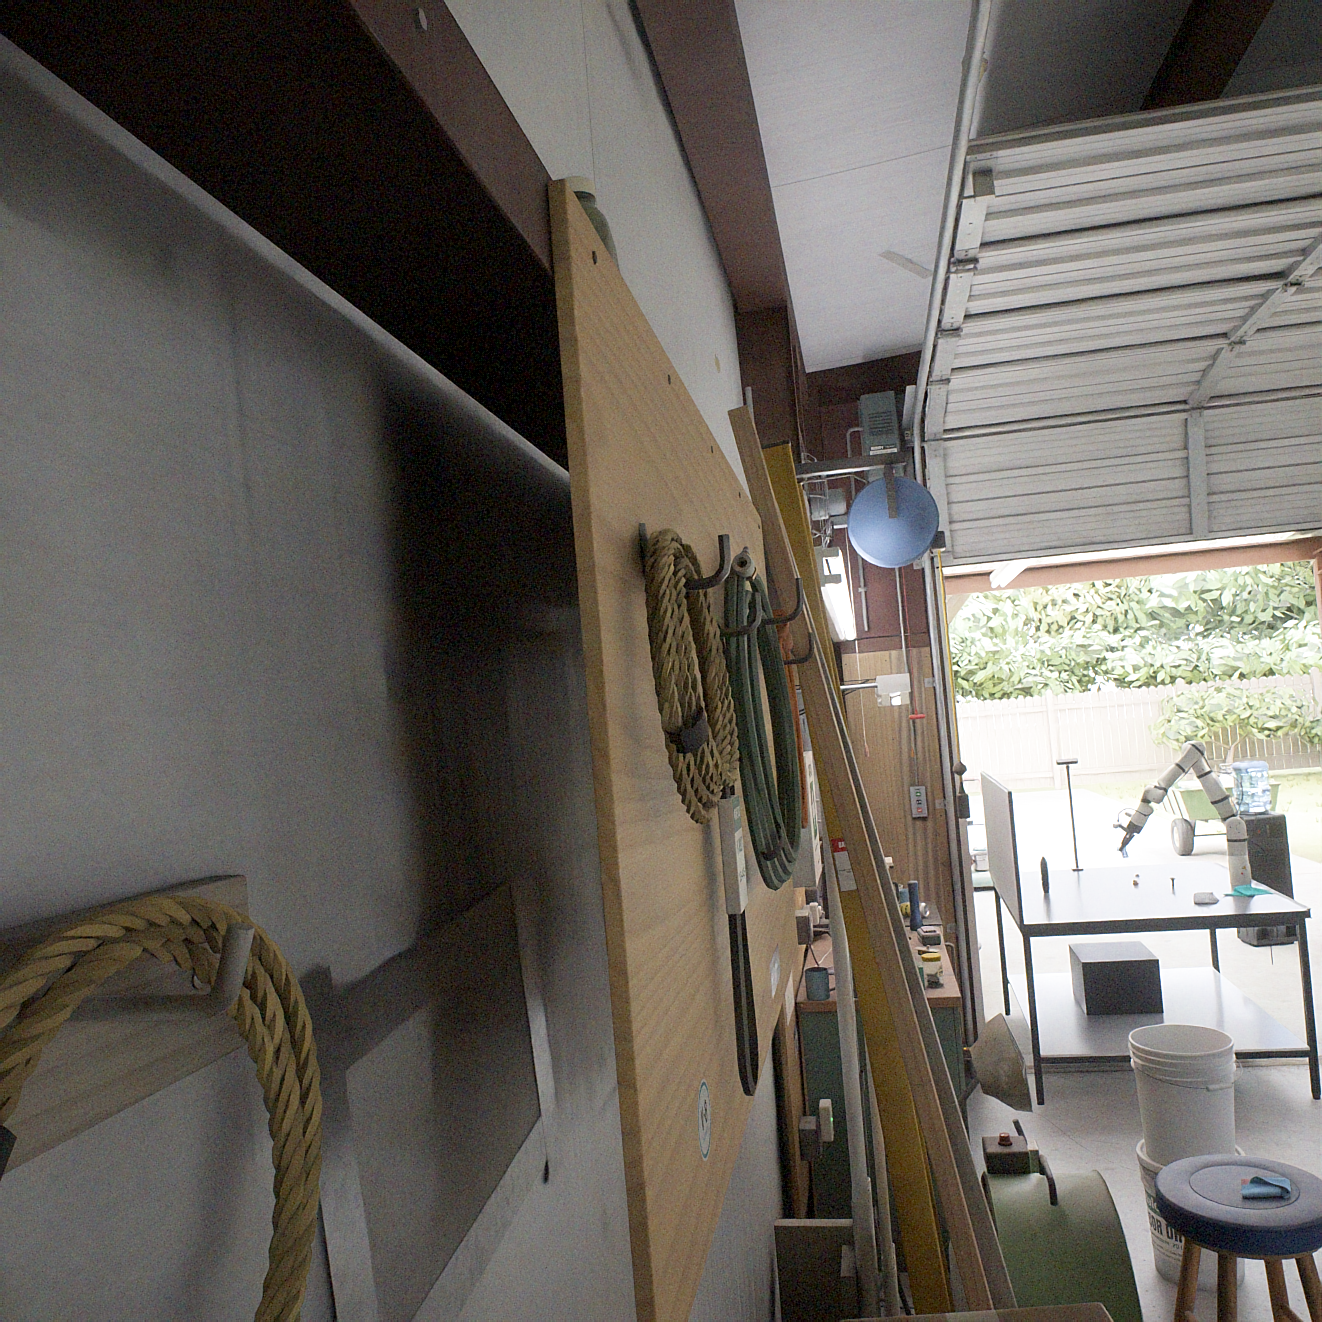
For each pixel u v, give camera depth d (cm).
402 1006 78.7
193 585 60.6
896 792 528.7
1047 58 301.4
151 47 49.1
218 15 47.4
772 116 311.5
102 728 52.0
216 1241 55.7
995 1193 229.6
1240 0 262.6
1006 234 323.1
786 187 356.0
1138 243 335.6
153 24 47.6
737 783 116.5
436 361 94.6
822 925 431.3
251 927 39.4
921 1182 210.8
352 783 76.2
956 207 282.5
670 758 66.3
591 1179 123.1
